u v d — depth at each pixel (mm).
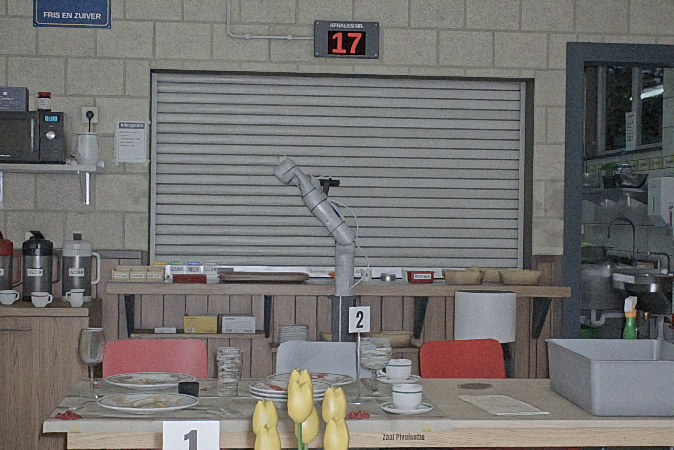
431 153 6549
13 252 5904
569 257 6393
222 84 6441
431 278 6177
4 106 5863
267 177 6467
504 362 4569
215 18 6205
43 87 6127
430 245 6557
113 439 2972
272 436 1400
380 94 6519
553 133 6383
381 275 6369
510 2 6352
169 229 6419
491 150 6585
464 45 6331
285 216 6483
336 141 6499
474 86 6568
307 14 6250
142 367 4207
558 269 6399
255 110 6455
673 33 6439
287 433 3013
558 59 6379
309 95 6487
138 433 2978
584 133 10042
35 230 6131
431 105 6546
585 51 6386
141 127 6173
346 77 6455
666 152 8159
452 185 6564
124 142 6166
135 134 6171
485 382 3706
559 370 3450
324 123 6492
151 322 6185
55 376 5565
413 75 6318
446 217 6567
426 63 6313
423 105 6542
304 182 5632
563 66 6383
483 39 6339
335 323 5639
